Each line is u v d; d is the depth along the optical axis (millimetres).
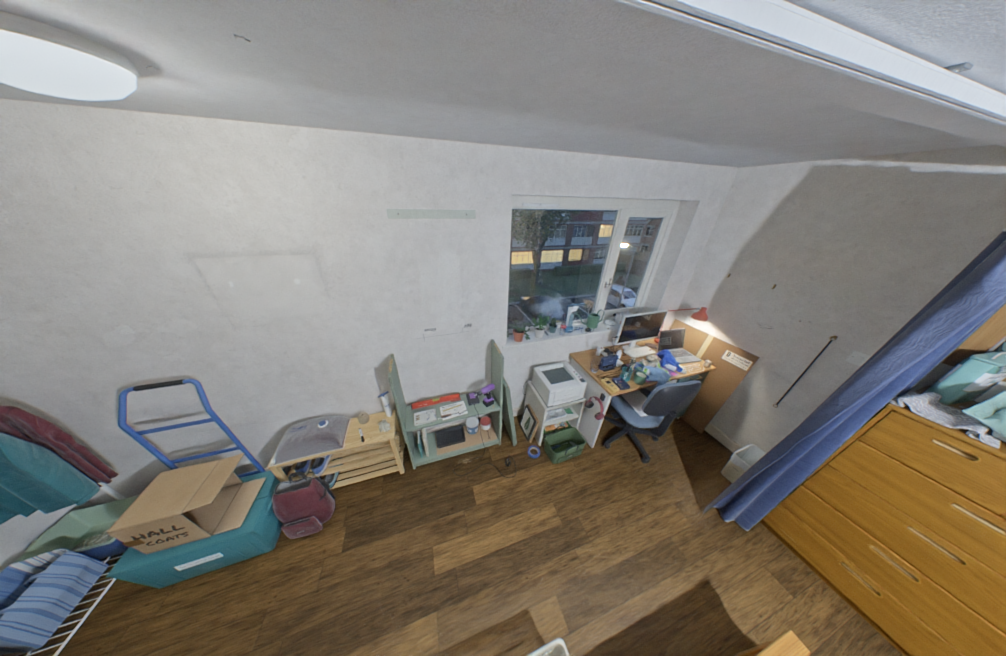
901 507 1171
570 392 2026
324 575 1464
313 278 1394
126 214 1056
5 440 1059
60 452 1223
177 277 1208
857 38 249
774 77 344
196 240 1165
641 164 1677
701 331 2384
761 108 757
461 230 1519
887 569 1235
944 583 1093
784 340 1835
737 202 1987
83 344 1220
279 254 1291
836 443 1239
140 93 764
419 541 1619
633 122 919
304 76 627
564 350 2345
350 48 503
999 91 368
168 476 1369
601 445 2289
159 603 1349
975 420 1035
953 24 238
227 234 1189
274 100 793
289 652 1215
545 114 858
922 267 1291
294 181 1172
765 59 303
